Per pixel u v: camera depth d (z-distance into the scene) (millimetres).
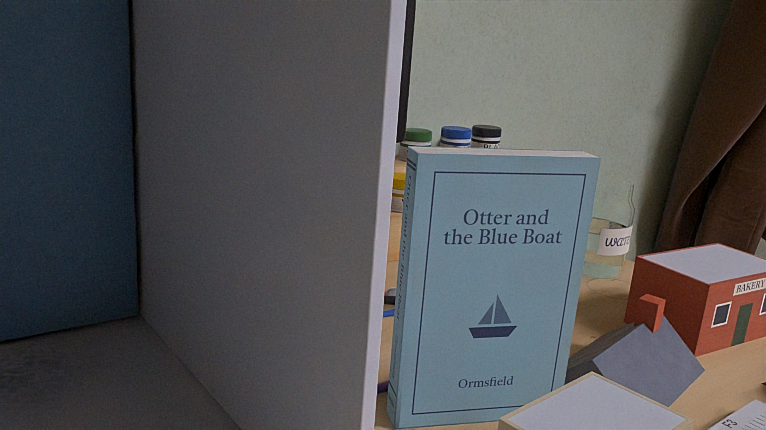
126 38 490
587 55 1087
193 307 464
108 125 499
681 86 1269
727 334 598
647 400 398
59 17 461
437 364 440
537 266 436
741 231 1199
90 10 471
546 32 1017
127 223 526
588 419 374
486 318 439
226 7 371
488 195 414
